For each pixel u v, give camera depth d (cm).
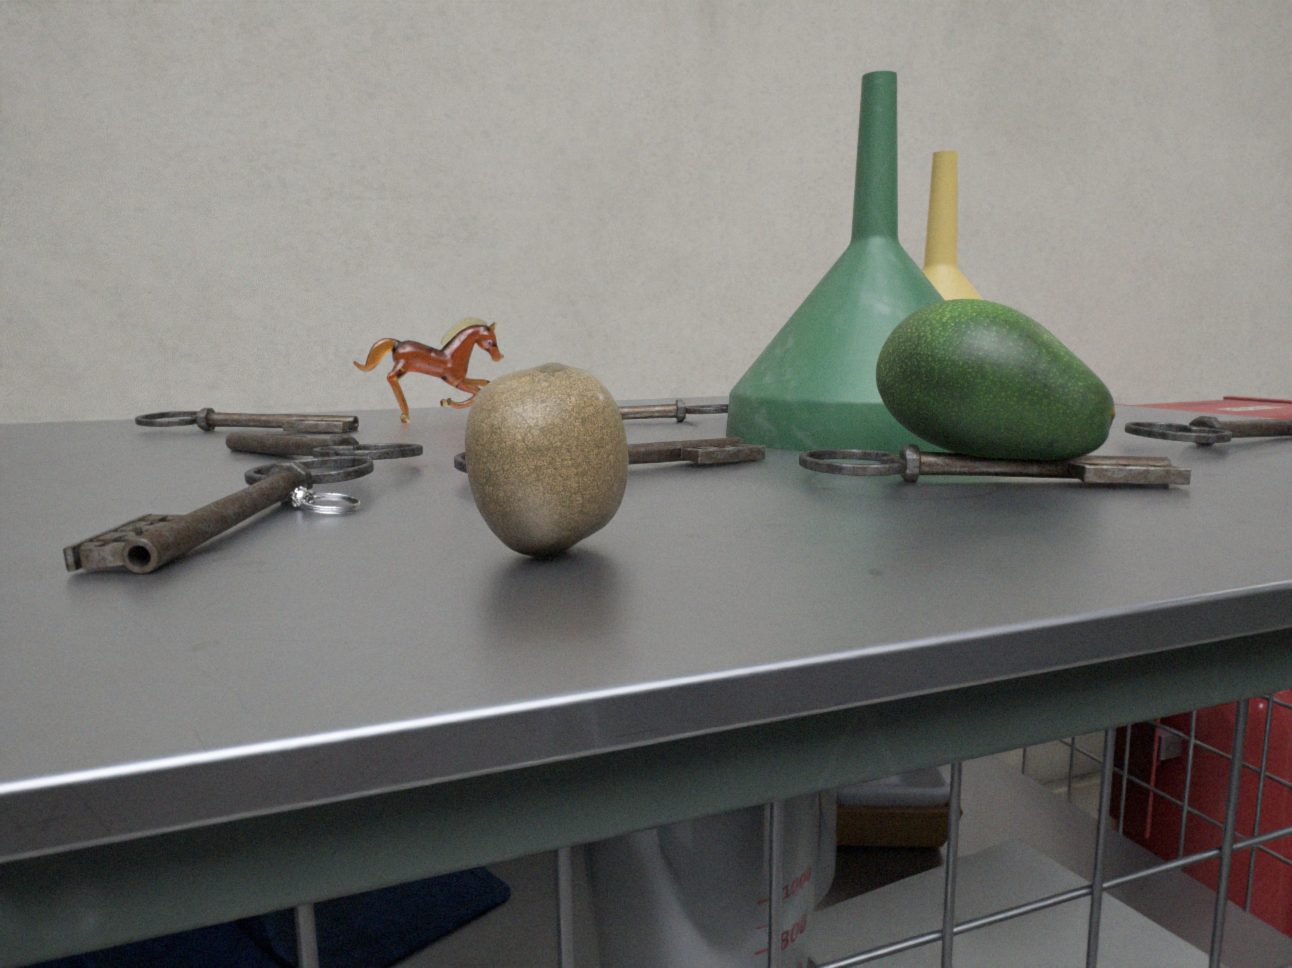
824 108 86.1
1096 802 112.0
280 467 31.4
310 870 15.5
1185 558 22.8
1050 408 31.5
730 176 83.8
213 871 15.0
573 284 80.2
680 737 15.5
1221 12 101.7
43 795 12.1
